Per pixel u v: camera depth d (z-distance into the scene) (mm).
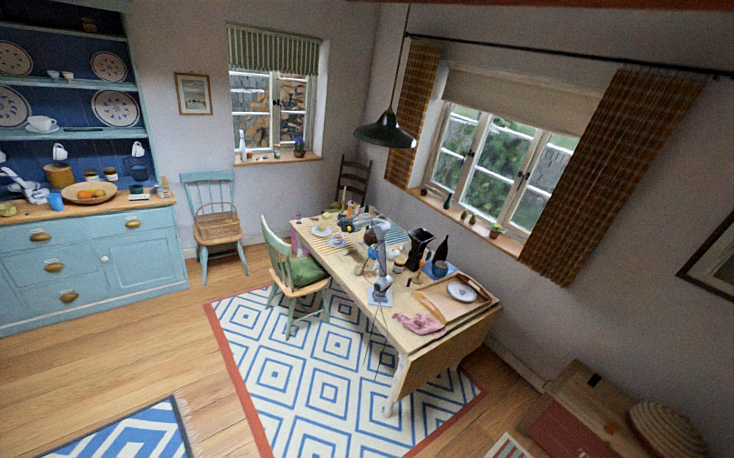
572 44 1782
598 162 1696
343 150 3500
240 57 2565
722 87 1380
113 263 2270
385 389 2208
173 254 2496
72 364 2023
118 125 2197
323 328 2586
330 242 2307
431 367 1833
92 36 1800
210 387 2035
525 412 2231
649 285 1732
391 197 3333
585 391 1886
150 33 2088
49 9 1782
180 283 2666
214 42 2314
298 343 2424
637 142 1552
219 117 2593
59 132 1978
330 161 3474
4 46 1755
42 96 1941
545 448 1968
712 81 1399
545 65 1913
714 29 1364
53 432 1697
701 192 1498
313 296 2886
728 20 1329
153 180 2429
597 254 1903
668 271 1655
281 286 2287
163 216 2301
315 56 2910
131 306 2482
